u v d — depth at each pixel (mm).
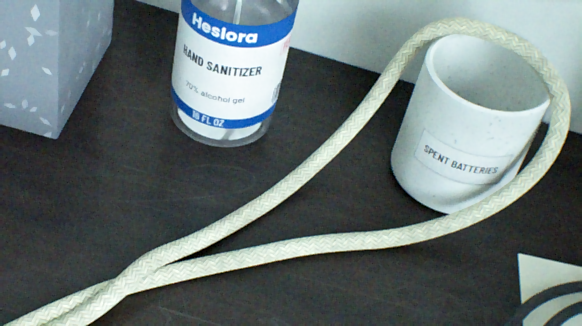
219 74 603
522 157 608
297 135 667
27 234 575
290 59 726
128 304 548
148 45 717
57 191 603
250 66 599
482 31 599
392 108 700
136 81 687
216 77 605
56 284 552
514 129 575
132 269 539
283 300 564
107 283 544
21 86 611
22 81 607
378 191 637
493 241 618
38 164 617
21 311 536
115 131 648
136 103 670
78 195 602
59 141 634
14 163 615
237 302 558
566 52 671
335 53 733
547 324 566
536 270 604
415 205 632
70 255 568
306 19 721
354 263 590
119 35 722
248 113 628
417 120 607
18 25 578
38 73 600
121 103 668
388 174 650
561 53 673
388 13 696
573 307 577
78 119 651
